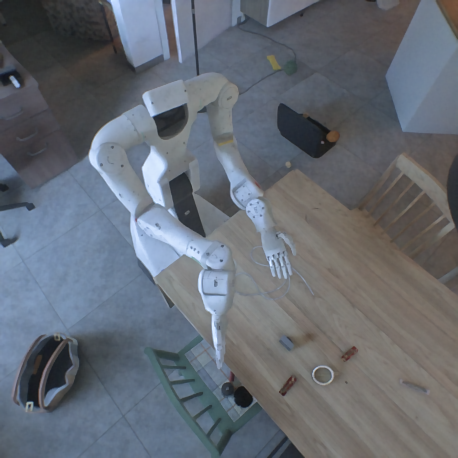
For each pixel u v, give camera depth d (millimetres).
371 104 2899
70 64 3144
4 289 2028
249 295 1254
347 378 1112
